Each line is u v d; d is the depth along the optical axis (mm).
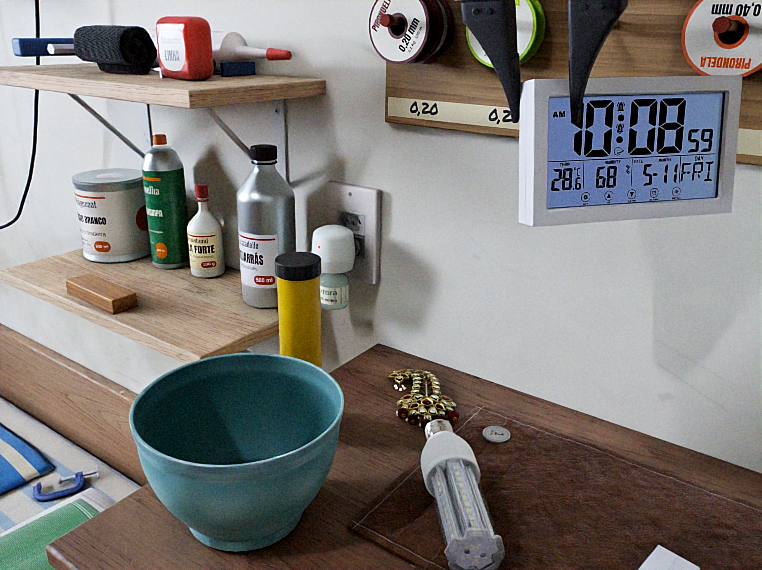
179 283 916
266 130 860
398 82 706
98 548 507
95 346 1302
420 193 748
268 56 760
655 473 598
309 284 595
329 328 898
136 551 504
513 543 514
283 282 594
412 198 756
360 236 805
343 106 776
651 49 553
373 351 822
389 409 698
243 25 831
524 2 580
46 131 1179
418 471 595
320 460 479
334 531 528
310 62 786
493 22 437
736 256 573
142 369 1221
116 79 721
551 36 598
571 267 666
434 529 527
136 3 938
